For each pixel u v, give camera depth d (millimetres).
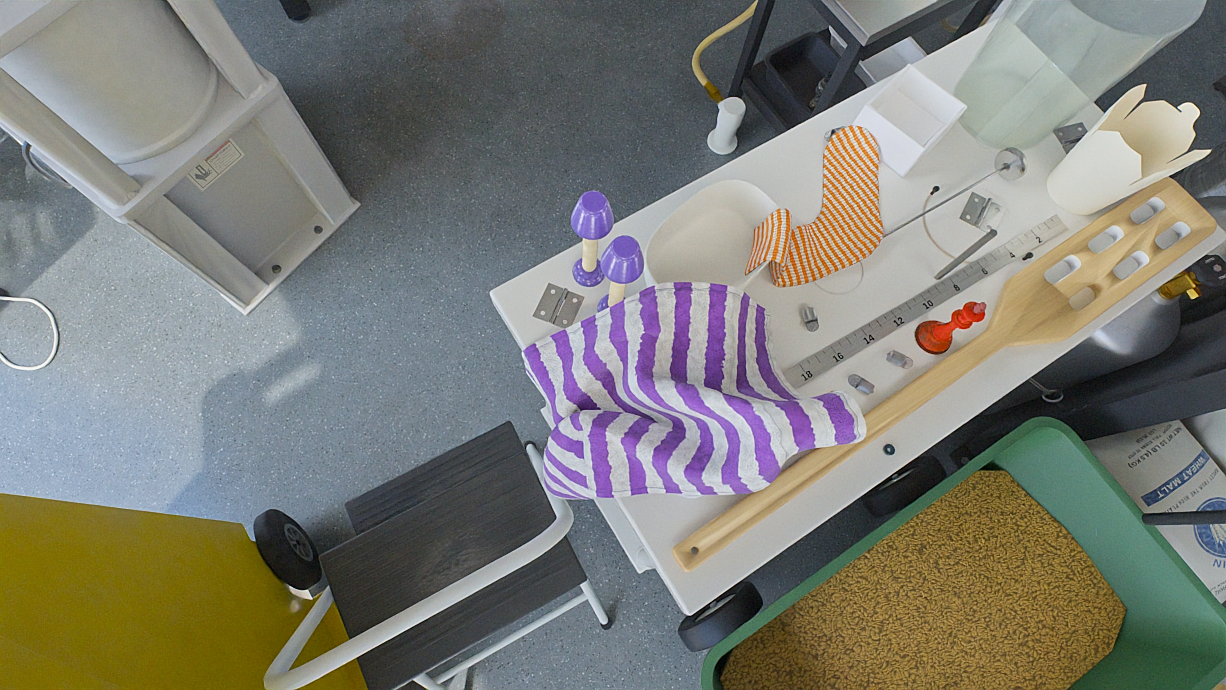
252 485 1521
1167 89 2014
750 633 1007
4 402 1560
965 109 817
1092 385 1387
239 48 1203
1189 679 1024
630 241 617
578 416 693
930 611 1157
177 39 1171
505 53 1957
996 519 1230
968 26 1611
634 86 1937
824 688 1120
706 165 1857
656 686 1418
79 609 765
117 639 790
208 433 1556
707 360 686
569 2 2031
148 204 1224
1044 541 1213
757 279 794
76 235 1708
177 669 855
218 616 1016
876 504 1436
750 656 1145
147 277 1678
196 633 939
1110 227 825
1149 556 1100
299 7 1908
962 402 754
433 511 1066
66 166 1077
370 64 1924
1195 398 1029
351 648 725
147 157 1229
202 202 1417
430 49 1950
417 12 1994
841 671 1128
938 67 912
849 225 819
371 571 1030
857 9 1308
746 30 2023
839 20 1363
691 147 1875
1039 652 1151
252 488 1519
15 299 1628
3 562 707
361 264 1714
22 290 1653
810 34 1745
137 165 1227
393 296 1689
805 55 1799
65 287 1660
